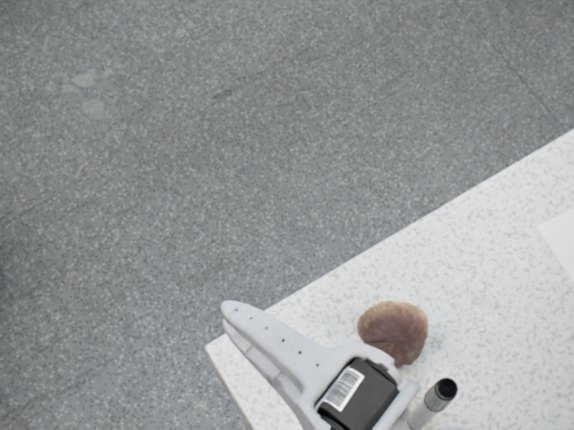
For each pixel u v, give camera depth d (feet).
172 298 5.355
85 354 5.210
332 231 5.548
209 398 5.119
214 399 5.117
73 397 5.109
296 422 2.271
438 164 5.749
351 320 2.381
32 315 5.299
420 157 5.767
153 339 5.252
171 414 5.079
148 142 5.777
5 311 5.306
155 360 5.202
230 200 5.621
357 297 2.407
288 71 6.012
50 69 5.984
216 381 5.159
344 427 1.362
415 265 2.447
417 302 2.405
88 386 5.135
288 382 1.520
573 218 2.510
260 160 5.739
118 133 5.799
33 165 5.696
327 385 1.387
